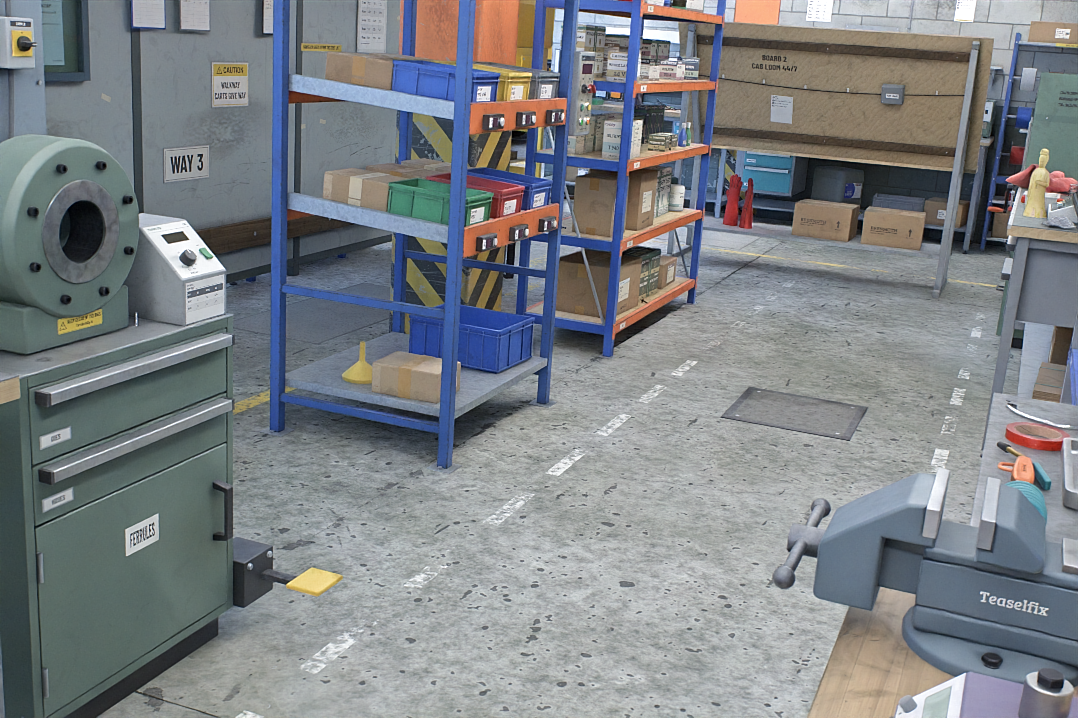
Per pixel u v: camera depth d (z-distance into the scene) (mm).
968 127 7670
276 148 4043
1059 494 1884
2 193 2157
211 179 6123
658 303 6281
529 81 4217
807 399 5177
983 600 1108
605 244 5539
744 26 7825
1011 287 4396
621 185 5438
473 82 3818
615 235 5502
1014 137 9839
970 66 7333
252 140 6389
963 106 7398
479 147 5229
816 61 7802
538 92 4314
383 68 3926
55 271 2253
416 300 5468
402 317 5036
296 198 4099
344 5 6996
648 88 5532
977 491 1872
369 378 4293
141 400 2424
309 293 4128
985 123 9567
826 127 8107
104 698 2523
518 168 11536
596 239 5569
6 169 2180
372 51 7345
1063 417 2307
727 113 8326
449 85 3850
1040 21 9238
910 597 1253
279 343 4215
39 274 2222
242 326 5754
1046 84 6066
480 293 5490
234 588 2840
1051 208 4528
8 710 2311
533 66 5478
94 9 5195
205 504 2683
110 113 5385
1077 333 4232
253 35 6251
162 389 2480
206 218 6137
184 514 2618
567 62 4495
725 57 8033
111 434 2358
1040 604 1089
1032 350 5594
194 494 2639
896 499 1142
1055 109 6075
